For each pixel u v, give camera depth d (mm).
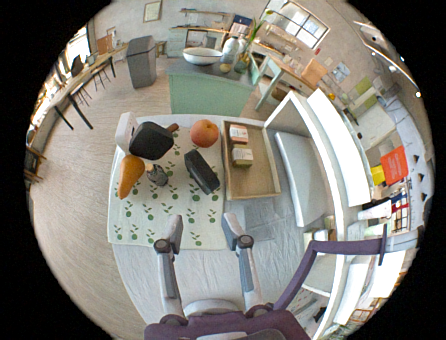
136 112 1055
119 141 186
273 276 254
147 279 162
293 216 350
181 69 387
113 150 833
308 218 330
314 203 361
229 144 367
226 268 238
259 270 255
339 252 114
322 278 189
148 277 166
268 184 356
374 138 2114
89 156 687
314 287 167
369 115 2159
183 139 333
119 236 181
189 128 352
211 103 601
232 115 689
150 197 251
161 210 249
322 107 248
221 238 266
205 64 418
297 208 347
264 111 1681
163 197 262
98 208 600
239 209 309
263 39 1562
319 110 261
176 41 1305
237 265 249
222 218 100
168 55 1626
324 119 251
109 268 411
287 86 2657
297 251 306
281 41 1504
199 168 214
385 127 1453
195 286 196
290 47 1594
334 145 232
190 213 269
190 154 220
